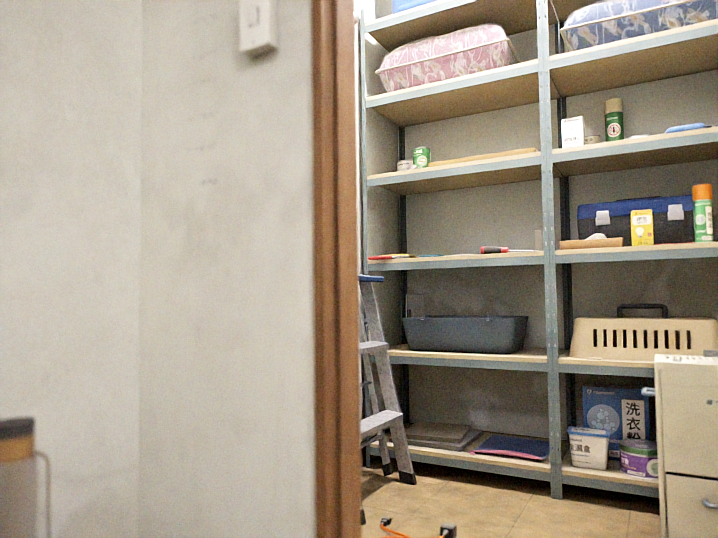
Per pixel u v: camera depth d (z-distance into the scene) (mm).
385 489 1901
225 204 1138
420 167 2173
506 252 1941
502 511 1693
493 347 1980
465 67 2047
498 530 1555
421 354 2051
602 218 1900
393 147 2531
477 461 1928
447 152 2452
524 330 2127
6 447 831
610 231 1893
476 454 1973
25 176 1041
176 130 1221
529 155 1879
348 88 1104
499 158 1931
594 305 2123
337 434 1018
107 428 1176
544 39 1866
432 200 2479
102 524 1158
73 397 1111
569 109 2197
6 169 1011
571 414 2141
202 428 1146
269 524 1048
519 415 2249
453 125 2442
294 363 1034
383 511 1704
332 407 1008
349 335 1072
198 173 1181
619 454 1780
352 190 1104
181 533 1165
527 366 1854
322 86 1017
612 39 1796
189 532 1153
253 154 1105
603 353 1784
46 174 1077
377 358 2035
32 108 1058
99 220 1177
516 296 2274
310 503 1003
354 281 1098
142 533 1225
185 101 1210
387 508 1729
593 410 1916
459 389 2381
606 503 1749
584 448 1802
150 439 1224
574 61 1816
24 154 1041
